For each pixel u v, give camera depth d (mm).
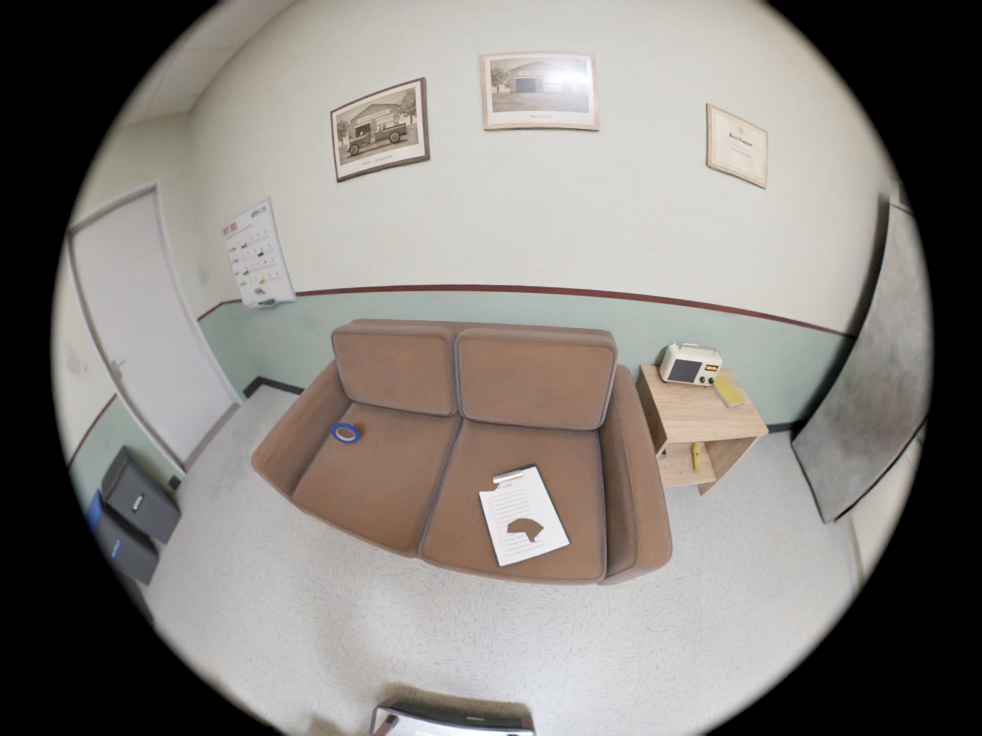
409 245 946
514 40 442
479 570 566
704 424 727
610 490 713
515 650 525
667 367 891
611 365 825
